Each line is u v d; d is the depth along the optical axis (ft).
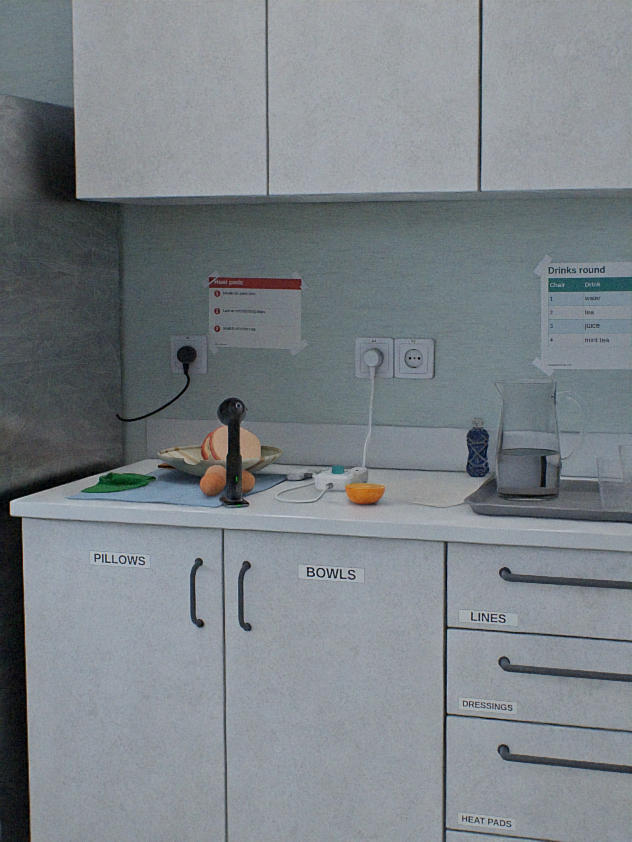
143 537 8.669
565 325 9.671
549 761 7.904
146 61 9.188
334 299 10.152
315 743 8.464
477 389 9.904
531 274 9.707
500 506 8.191
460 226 9.822
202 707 8.666
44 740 9.029
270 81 8.949
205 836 8.751
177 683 8.701
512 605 8.012
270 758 8.564
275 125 8.969
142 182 9.284
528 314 9.742
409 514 8.314
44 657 8.966
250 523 8.374
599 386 9.646
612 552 7.810
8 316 9.099
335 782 8.451
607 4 8.281
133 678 8.790
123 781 8.886
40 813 9.093
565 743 8.001
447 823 8.264
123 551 8.720
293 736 8.503
